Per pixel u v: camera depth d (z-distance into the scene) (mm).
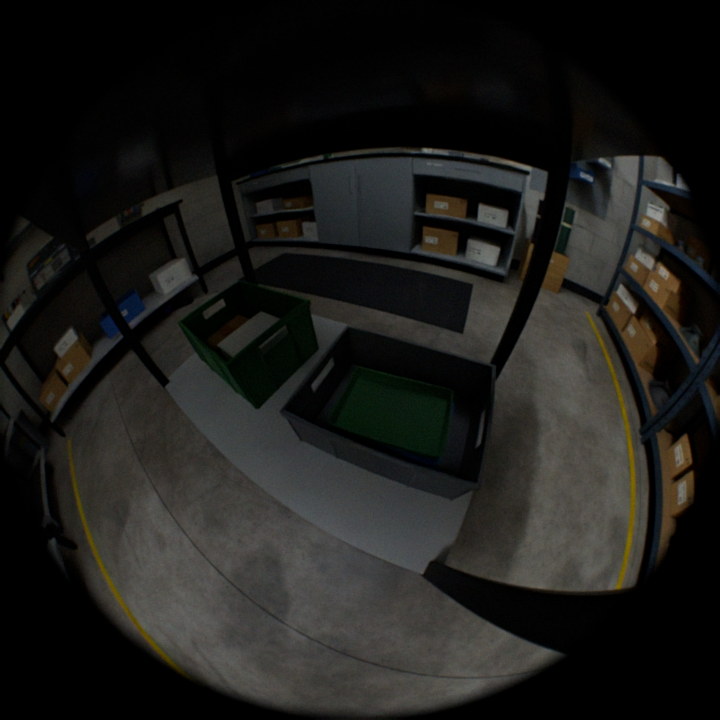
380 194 1405
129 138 64
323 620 292
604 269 1085
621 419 555
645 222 411
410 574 392
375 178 1327
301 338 666
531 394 763
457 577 174
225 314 784
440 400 543
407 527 369
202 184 1510
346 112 226
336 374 614
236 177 574
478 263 1476
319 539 481
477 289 1378
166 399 841
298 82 105
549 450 580
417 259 1709
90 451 550
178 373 718
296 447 518
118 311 435
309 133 345
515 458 592
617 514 283
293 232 2135
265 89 104
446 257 1544
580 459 514
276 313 766
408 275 1525
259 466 479
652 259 450
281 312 742
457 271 1584
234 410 599
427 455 429
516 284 1452
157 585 242
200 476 597
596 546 248
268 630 242
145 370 995
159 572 287
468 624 233
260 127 229
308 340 699
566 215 999
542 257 351
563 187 228
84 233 233
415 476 355
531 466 557
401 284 1429
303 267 1744
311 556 442
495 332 1053
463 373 529
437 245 1574
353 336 619
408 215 1429
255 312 861
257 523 505
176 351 1099
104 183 110
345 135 371
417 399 551
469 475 355
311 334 701
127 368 1019
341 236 1816
